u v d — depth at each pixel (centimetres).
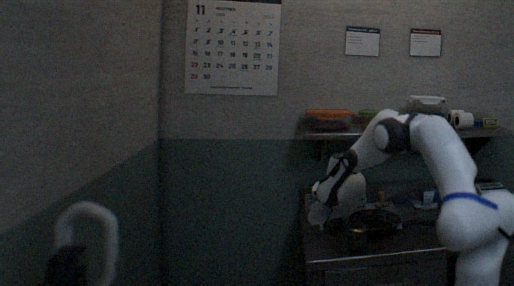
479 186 177.7
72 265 70.8
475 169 97.5
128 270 118.2
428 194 181.9
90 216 72.5
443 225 85.3
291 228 168.5
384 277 130.5
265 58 162.6
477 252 93.2
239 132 160.0
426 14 187.8
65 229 71.2
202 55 153.5
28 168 72.3
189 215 153.2
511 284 210.6
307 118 168.6
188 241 153.1
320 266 122.1
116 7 106.4
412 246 137.2
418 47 186.2
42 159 76.1
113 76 106.6
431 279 136.8
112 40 105.0
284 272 167.6
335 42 173.3
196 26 152.3
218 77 156.1
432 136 100.5
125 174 116.2
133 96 122.0
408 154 186.8
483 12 198.3
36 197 74.9
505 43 203.4
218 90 156.2
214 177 156.6
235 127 159.3
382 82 181.4
